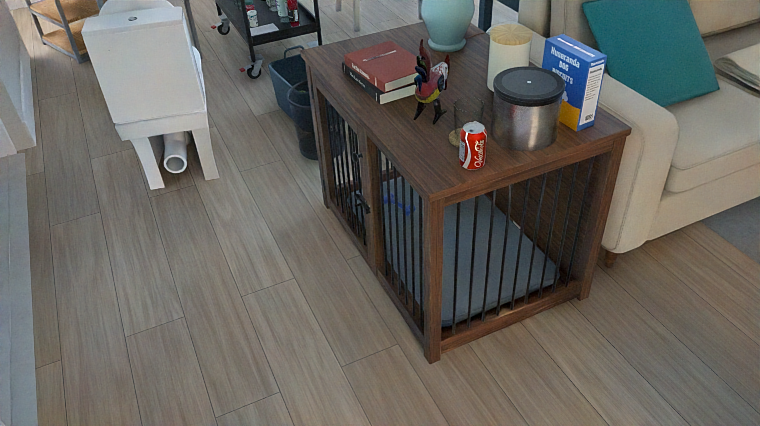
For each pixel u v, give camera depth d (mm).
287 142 2995
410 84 1891
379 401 1871
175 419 1853
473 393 1879
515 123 1606
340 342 2049
